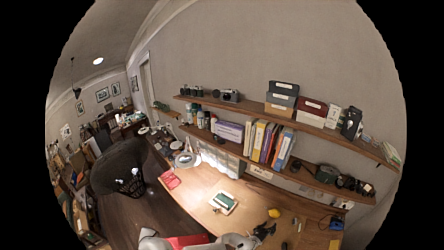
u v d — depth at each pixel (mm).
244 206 762
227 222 649
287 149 484
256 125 552
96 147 1833
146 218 1077
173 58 1000
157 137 1675
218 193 862
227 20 520
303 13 256
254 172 957
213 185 954
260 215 679
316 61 367
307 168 554
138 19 808
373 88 163
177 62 987
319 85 412
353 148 251
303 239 413
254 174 970
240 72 664
